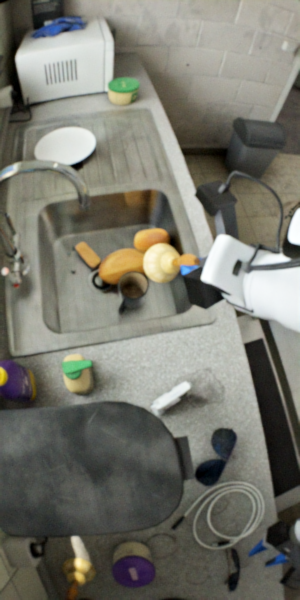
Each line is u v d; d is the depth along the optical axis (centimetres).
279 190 209.3
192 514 62.7
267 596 54.8
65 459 35.0
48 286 84.0
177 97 155.1
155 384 71.3
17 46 93.9
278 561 49.6
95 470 35.0
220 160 211.9
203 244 83.0
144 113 98.1
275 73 136.2
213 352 74.6
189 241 82.6
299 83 253.7
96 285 94.9
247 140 167.4
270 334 77.5
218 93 154.2
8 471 33.4
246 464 67.3
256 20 96.1
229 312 78.0
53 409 36.8
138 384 70.9
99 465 35.3
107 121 96.1
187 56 124.1
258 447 68.7
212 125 182.7
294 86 276.2
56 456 35.0
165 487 35.3
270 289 35.8
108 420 37.2
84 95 100.5
